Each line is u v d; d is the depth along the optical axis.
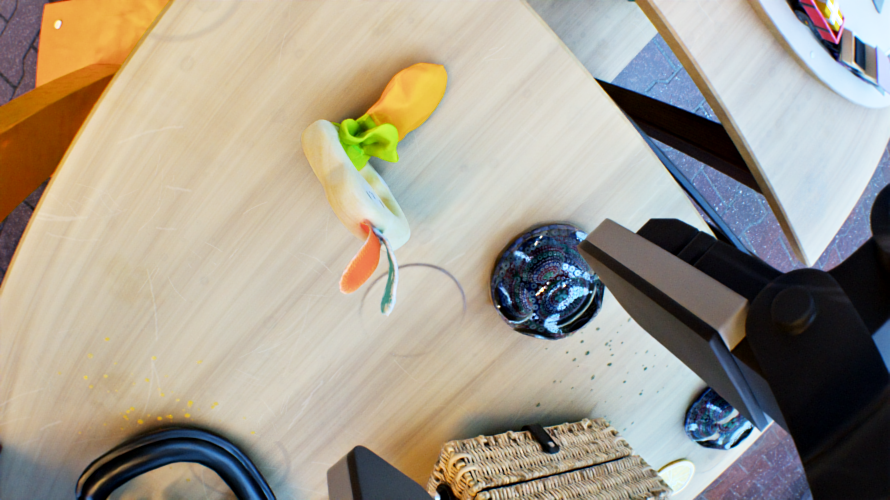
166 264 0.305
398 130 0.288
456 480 0.336
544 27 0.292
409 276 0.340
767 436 1.981
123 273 0.301
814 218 0.527
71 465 0.350
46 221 0.277
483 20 0.285
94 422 0.339
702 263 0.072
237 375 0.345
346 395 0.368
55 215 0.277
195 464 0.369
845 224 1.587
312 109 0.287
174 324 0.321
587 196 0.342
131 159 0.276
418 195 0.319
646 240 0.077
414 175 0.314
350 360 0.357
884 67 0.359
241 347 0.337
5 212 0.509
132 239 0.294
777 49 0.433
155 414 0.345
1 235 1.057
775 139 0.473
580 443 0.385
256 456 0.376
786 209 0.511
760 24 0.419
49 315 0.300
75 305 0.302
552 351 0.388
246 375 0.346
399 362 0.365
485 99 0.304
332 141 0.242
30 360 0.309
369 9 0.271
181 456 0.336
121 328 0.315
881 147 0.515
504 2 0.282
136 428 0.347
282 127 0.288
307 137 0.247
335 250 0.323
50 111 0.611
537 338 0.380
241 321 0.330
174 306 0.317
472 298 0.356
